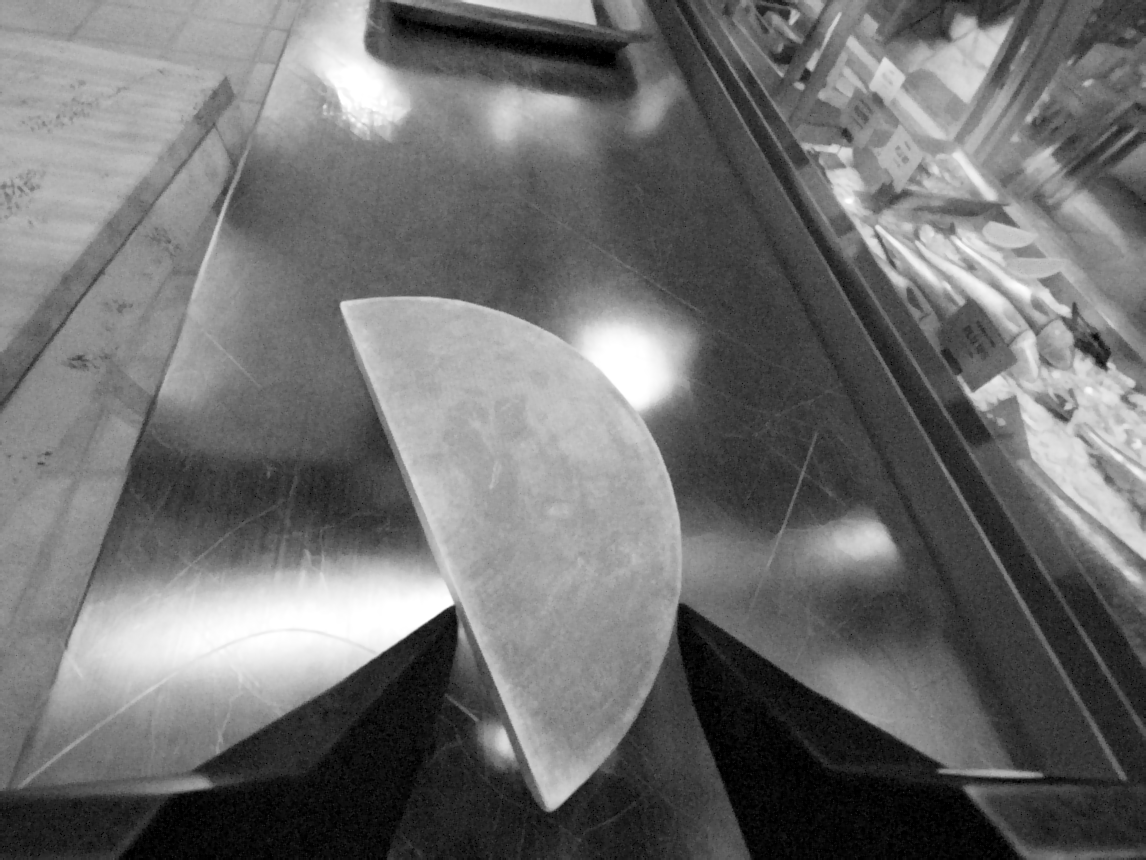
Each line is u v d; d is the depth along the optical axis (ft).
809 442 0.582
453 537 0.342
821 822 0.202
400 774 0.278
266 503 0.425
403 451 0.367
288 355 0.507
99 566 0.376
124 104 0.983
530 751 0.289
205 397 0.465
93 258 0.802
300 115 0.729
